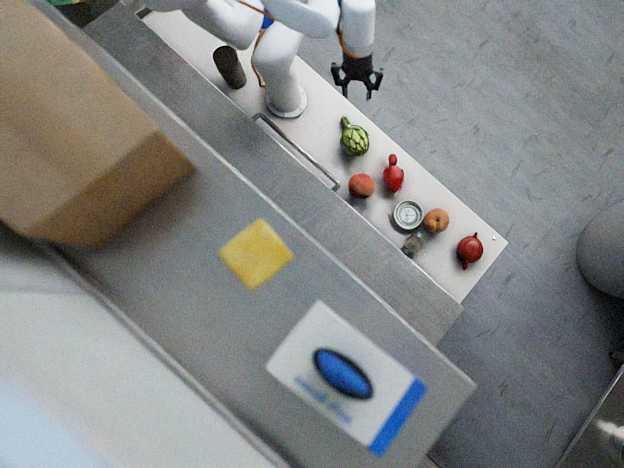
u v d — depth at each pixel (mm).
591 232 2289
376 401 689
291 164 1338
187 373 683
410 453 738
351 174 1477
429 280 1329
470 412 2223
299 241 782
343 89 1254
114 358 572
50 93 605
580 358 2367
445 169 2473
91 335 577
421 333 1293
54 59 616
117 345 610
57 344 504
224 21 1118
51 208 575
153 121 786
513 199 2499
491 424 2226
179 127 791
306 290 766
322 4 1003
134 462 366
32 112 596
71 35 795
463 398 769
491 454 2196
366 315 773
